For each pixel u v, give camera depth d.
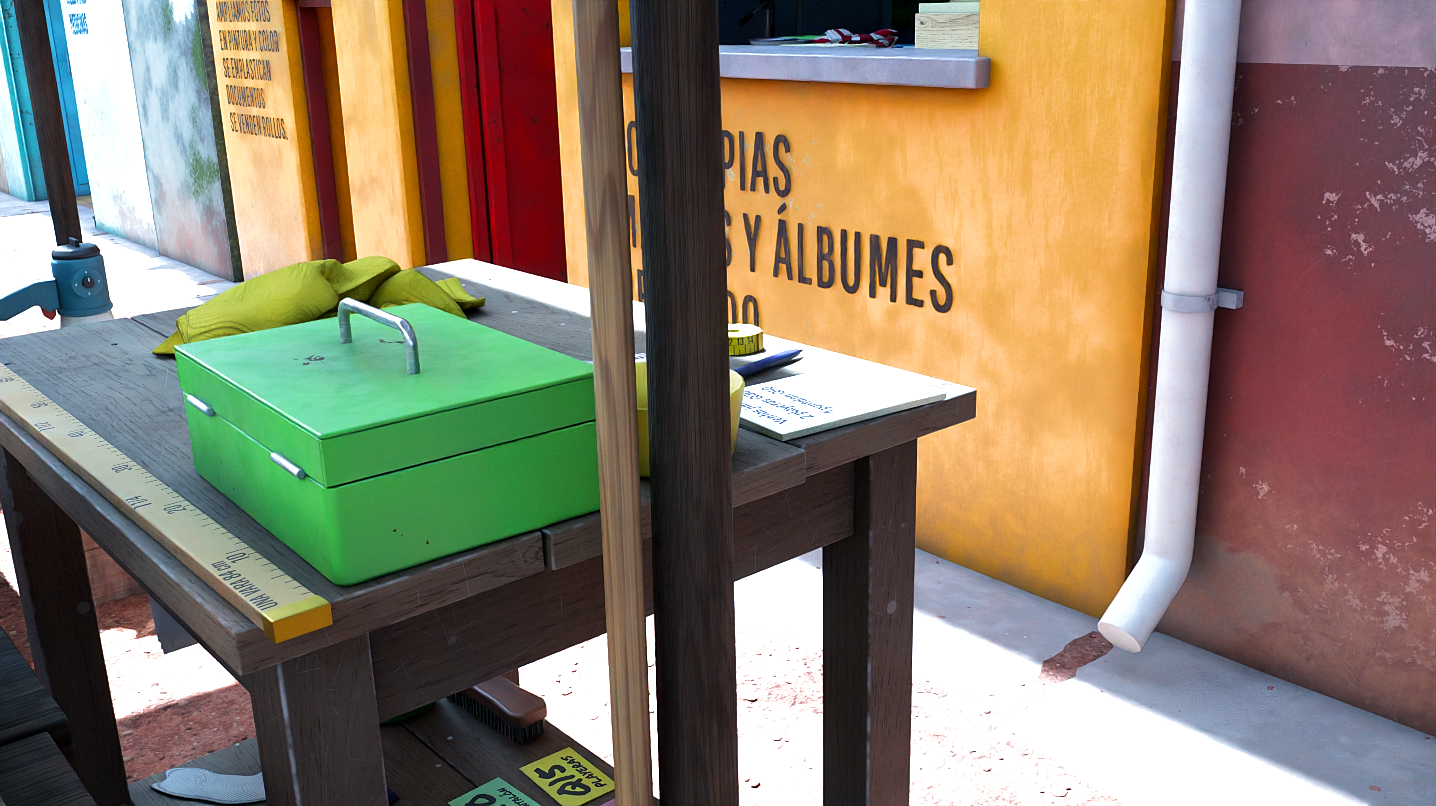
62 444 0.916
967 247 2.317
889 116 2.395
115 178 6.224
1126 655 2.142
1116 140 2.045
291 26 4.348
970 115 2.253
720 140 0.691
